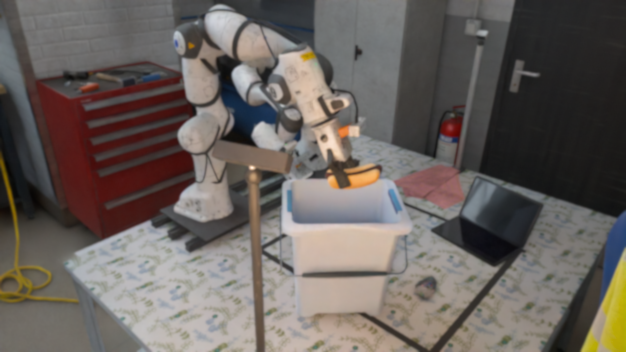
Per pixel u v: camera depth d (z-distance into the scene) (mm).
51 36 2558
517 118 2778
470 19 2740
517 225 1668
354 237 1181
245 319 1322
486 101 2872
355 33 2817
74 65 2695
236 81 1980
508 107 2794
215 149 711
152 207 2854
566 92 2549
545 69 2584
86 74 2633
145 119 2622
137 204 2768
